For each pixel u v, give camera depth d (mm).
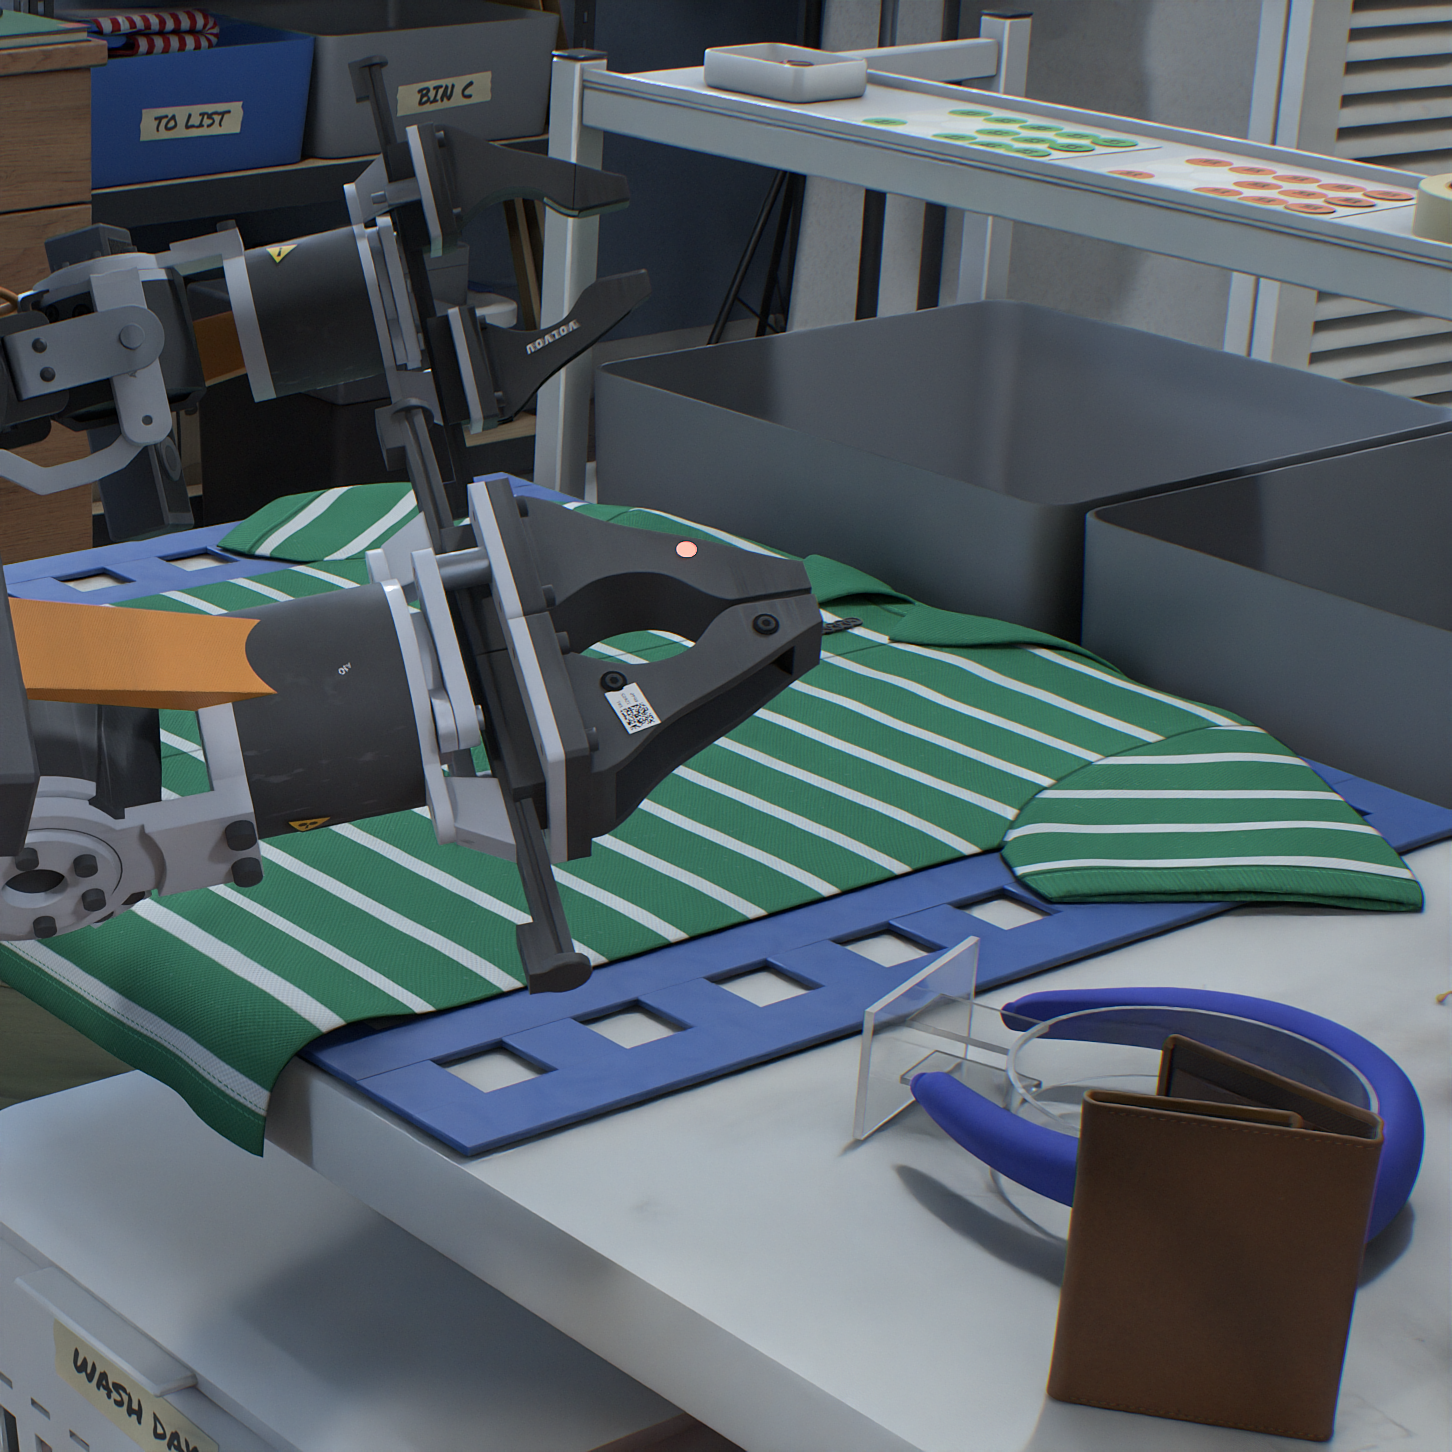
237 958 1334
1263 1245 1005
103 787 772
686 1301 1112
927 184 1771
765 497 1939
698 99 1905
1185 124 4333
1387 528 1898
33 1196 1578
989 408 2255
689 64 5140
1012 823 1491
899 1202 1176
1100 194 1674
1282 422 2064
